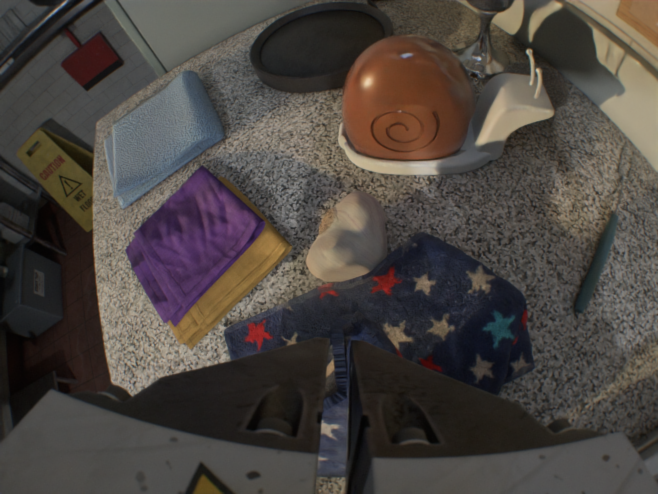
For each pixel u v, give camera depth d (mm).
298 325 239
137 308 281
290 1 435
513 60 302
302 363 74
